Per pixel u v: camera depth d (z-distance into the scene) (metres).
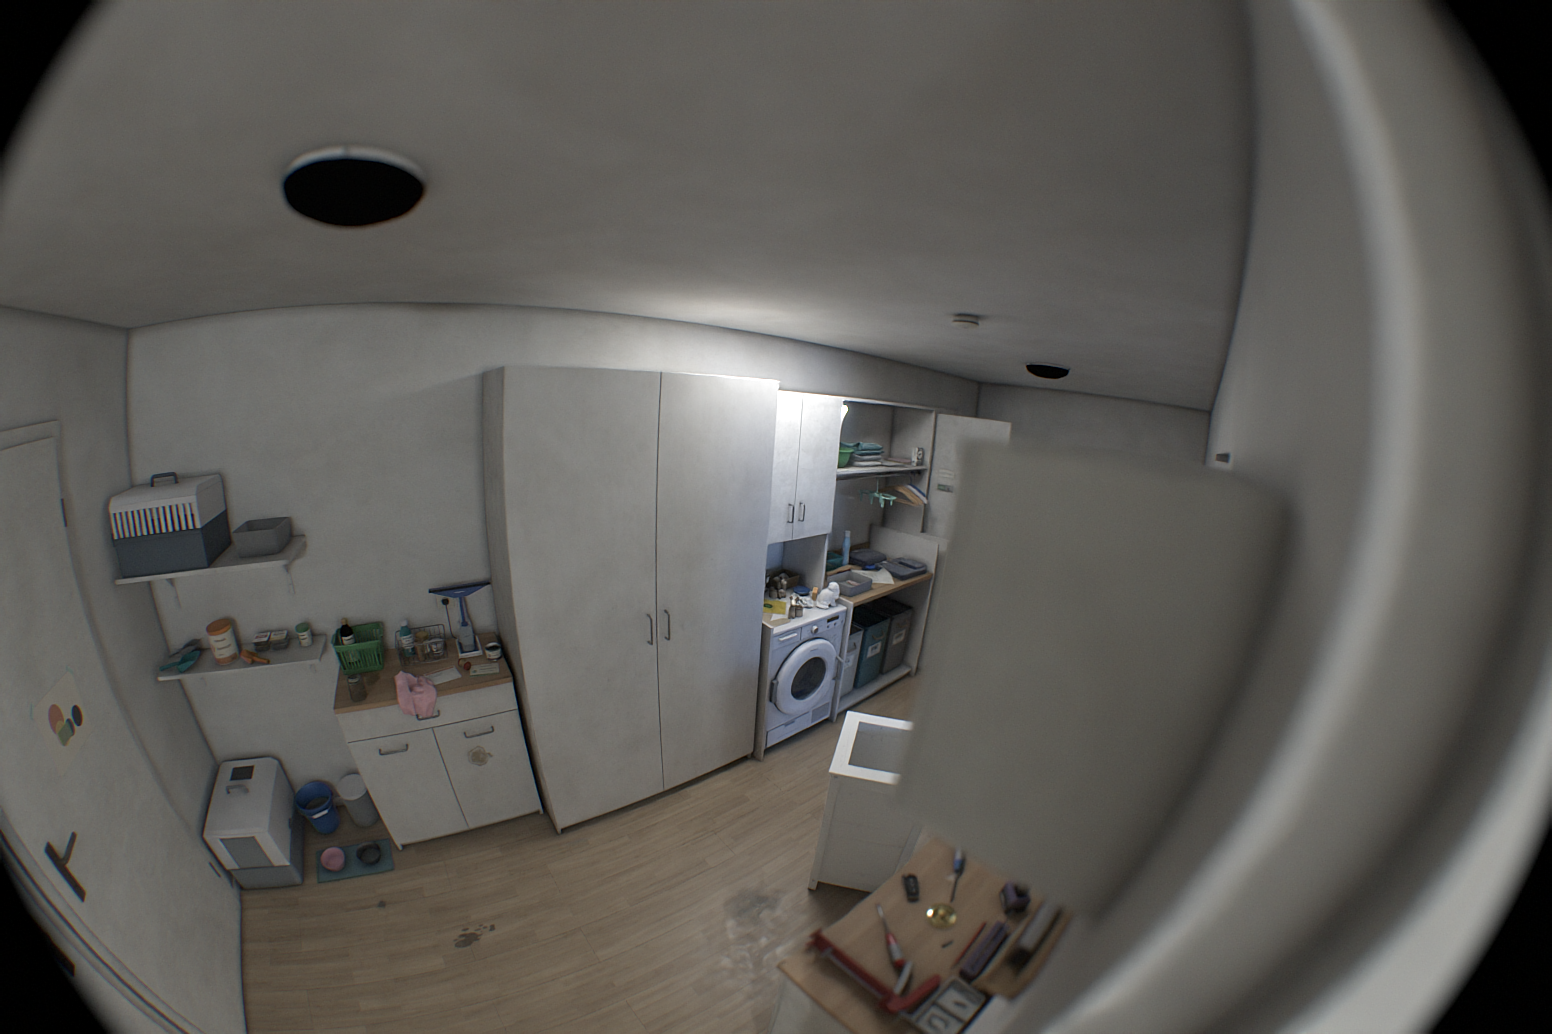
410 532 1.748
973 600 0.421
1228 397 1.008
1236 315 0.777
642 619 1.950
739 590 2.268
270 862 0.915
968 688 0.428
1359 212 0.068
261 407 1.196
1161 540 0.286
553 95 0.419
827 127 0.519
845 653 2.889
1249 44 0.130
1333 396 0.135
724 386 1.974
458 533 1.899
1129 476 0.304
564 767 1.818
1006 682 0.396
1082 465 0.334
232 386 1.080
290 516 1.360
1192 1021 0.092
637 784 2.099
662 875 1.739
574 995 1.070
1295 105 0.097
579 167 0.637
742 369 2.727
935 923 0.842
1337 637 0.095
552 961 1.194
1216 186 0.368
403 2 0.185
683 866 1.807
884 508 3.895
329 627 1.529
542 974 1.123
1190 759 0.257
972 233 0.829
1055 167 0.497
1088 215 0.610
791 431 2.535
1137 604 0.303
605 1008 1.046
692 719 2.245
